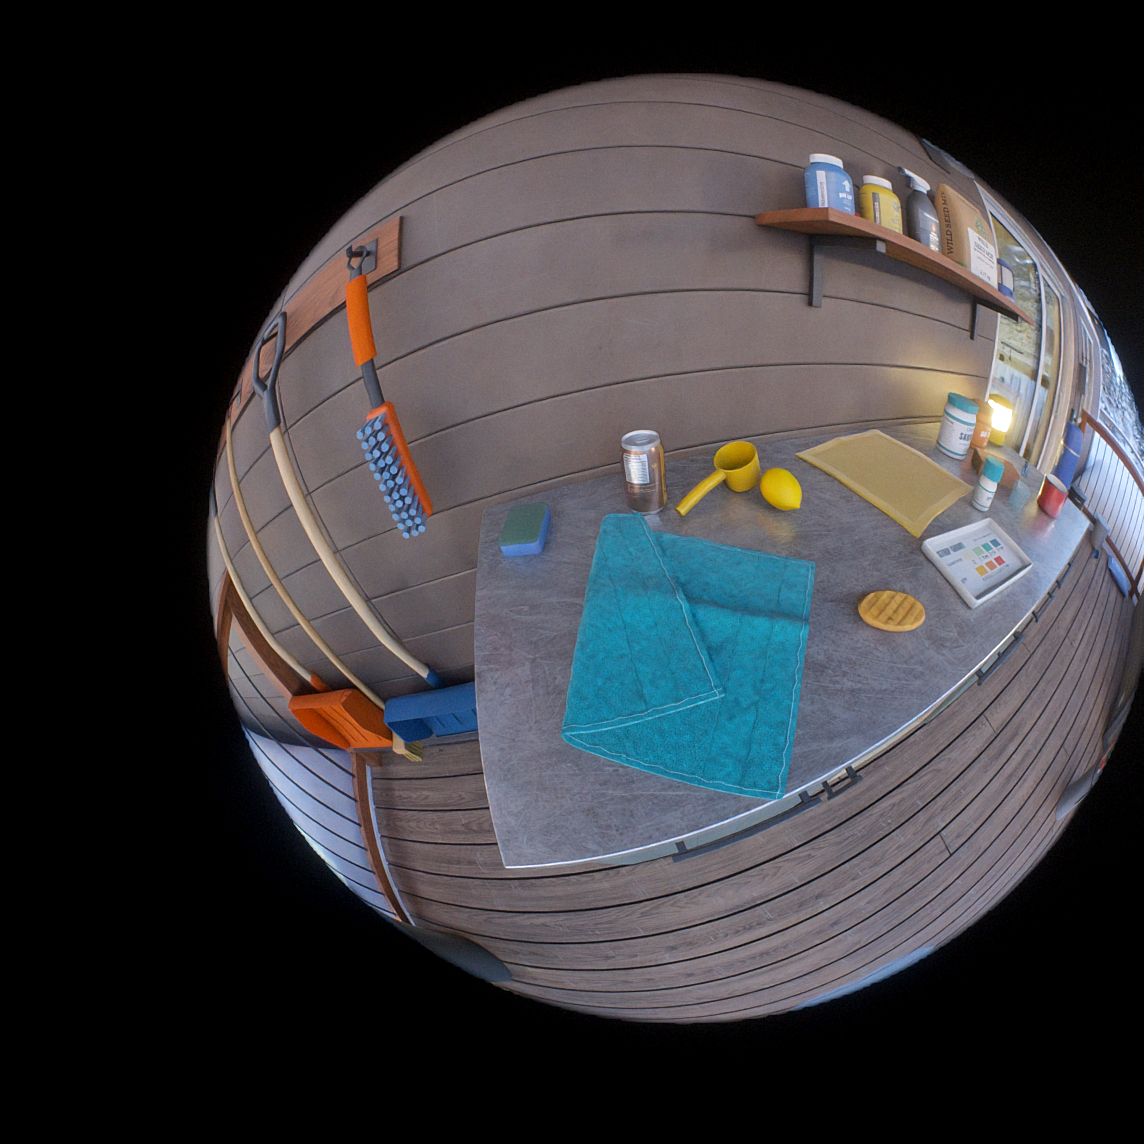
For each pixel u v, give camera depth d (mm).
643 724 345
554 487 679
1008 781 790
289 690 561
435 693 775
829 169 298
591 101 171
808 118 249
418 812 856
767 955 531
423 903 507
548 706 363
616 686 374
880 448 761
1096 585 1395
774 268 532
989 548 504
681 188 388
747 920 665
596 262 447
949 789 877
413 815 839
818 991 271
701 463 718
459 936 420
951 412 699
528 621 449
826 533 554
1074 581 1479
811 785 301
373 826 721
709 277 518
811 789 616
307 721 593
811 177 329
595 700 359
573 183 333
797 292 577
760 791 288
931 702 333
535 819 268
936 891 548
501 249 375
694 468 705
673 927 658
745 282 540
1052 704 955
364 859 491
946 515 582
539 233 380
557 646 421
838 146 318
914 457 735
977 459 702
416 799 897
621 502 631
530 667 399
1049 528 546
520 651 415
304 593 543
